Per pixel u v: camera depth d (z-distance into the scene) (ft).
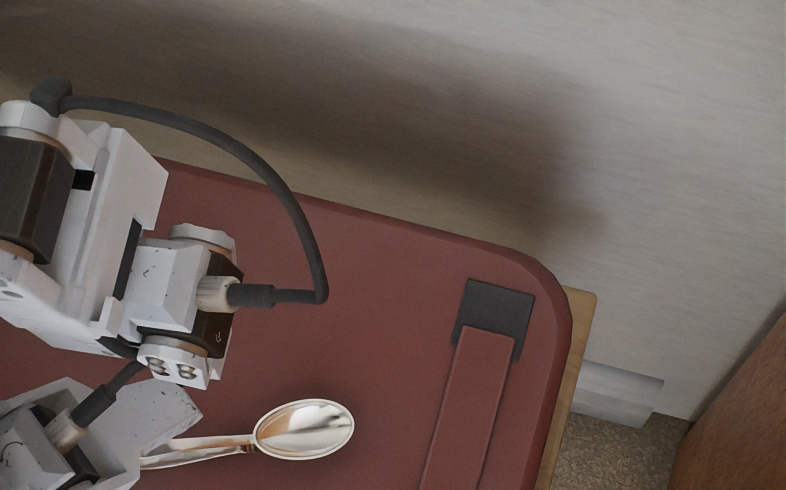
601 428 4.783
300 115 3.426
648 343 4.226
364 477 2.657
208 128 1.723
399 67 3.088
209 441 2.594
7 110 1.758
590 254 3.739
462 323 2.716
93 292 1.830
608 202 3.430
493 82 3.043
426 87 3.139
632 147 3.147
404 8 2.860
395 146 3.449
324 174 3.706
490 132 3.256
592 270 3.833
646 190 3.320
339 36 3.030
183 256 1.927
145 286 1.922
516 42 2.870
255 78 3.307
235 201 2.765
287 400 2.685
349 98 3.280
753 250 3.464
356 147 3.509
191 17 3.116
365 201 3.799
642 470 4.755
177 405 2.221
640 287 3.855
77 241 1.814
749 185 3.165
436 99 3.178
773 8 2.530
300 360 2.701
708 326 3.985
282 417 2.644
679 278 3.733
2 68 3.608
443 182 3.566
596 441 4.774
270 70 3.252
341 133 3.459
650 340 4.199
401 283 2.735
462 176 3.507
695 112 2.938
